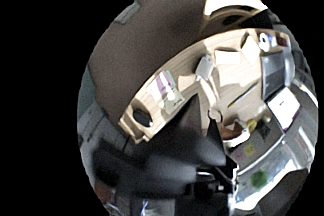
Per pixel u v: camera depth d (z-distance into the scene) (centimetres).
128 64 57.6
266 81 24.8
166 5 26.3
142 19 28.8
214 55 19.6
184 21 47.2
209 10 10.7
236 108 32.7
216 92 27.0
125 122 25.7
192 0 27.1
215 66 20.1
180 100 26.3
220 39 16.6
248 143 50.2
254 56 18.9
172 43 61.5
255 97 31.0
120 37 28.6
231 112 33.5
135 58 57.5
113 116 86.6
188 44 65.7
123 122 25.4
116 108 81.9
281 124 22.1
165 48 63.0
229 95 28.5
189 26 52.2
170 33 53.5
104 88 54.5
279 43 11.3
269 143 39.1
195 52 18.5
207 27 54.8
